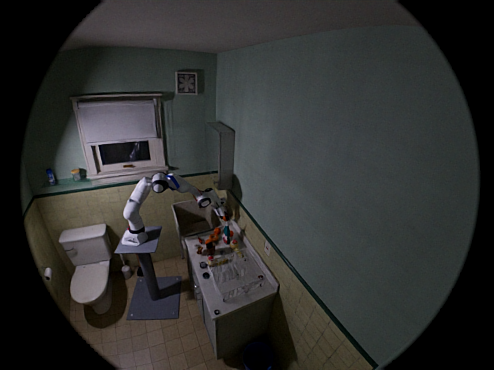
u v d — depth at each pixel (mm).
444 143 484
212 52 1796
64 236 1753
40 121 1394
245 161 1628
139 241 1658
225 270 1545
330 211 906
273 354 1644
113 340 1617
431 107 499
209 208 2419
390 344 667
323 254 980
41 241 1569
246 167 1627
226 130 1738
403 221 619
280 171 1212
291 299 1277
